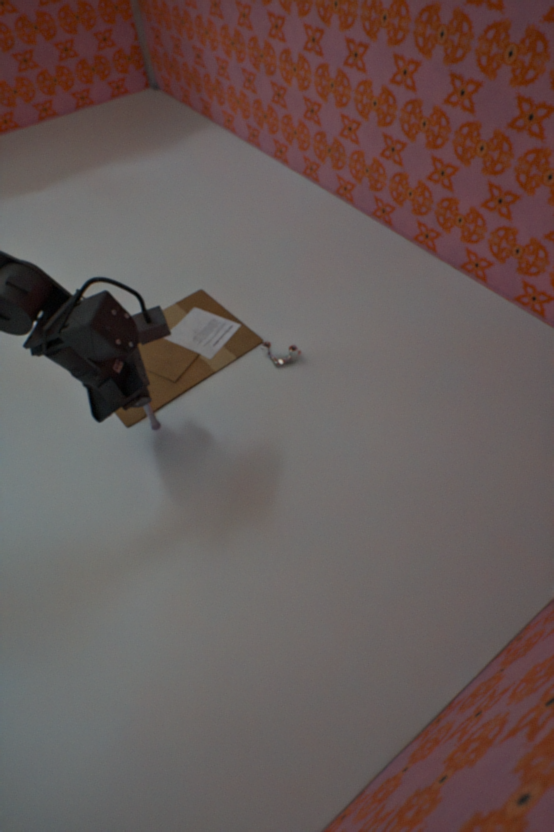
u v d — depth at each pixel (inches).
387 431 28.49
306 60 39.07
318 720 19.96
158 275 38.98
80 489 27.27
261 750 19.45
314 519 25.37
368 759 19.07
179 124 56.51
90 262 40.62
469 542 24.15
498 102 28.19
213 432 29.16
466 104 29.85
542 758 8.14
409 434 28.27
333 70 37.27
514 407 29.03
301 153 45.79
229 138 53.50
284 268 38.60
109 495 26.93
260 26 41.47
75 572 24.36
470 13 26.94
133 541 25.19
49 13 52.82
